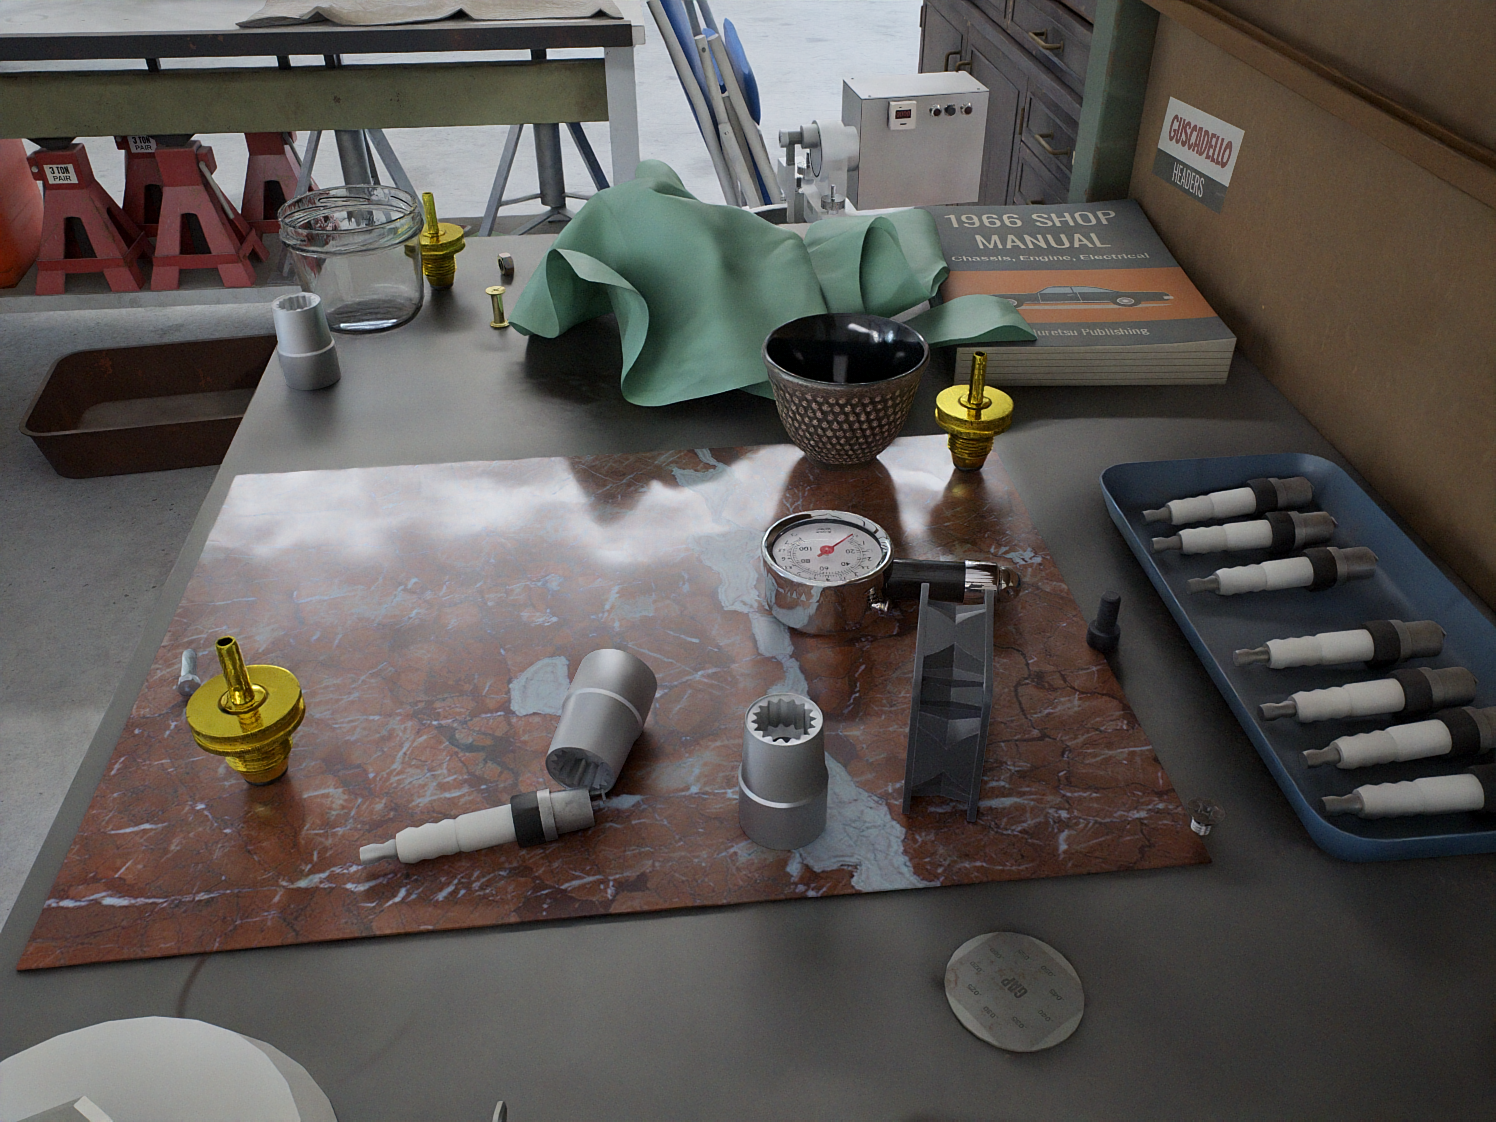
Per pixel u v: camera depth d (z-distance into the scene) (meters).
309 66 2.246
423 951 0.389
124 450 2.277
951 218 0.839
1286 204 0.666
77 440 2.243
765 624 0.518
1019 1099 0.348
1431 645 0.481
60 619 1.964
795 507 0.591
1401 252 0.571
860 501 0.595
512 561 0.556
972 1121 0.343
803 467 0.621
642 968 0.383
